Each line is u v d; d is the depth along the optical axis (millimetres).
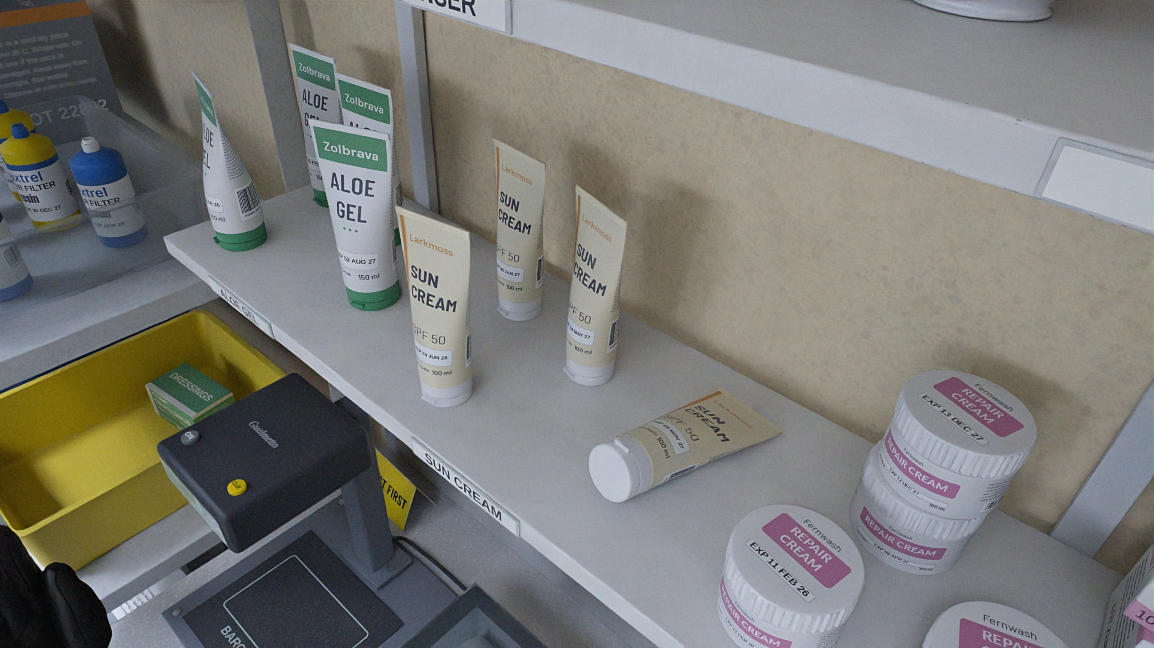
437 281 467
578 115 581
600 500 458
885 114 195
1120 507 413
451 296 467
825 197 469
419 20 652
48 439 1076
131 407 1151
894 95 191
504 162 552
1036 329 416
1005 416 382
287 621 868
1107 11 269
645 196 571
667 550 430
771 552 370
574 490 464
